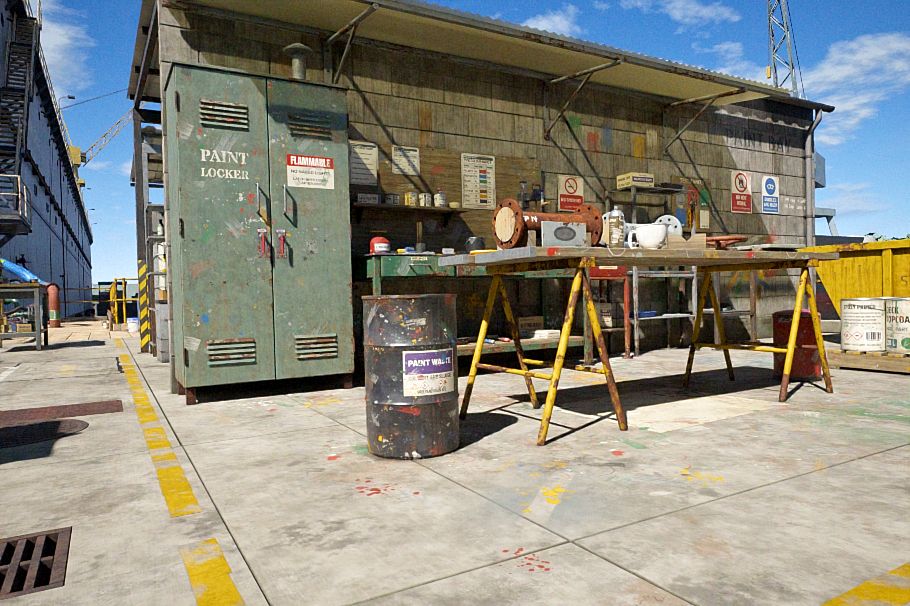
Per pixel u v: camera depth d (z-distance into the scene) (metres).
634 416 2.856
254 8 3.964
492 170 5.040
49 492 1.931
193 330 3.451
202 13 3.904
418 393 2.198
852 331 4.205
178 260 3.513
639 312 5.528
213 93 3.498
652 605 1.151
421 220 4.722
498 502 1.731
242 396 3.733
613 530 1.514
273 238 3.669
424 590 1.232
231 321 3.552
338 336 3.872
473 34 4.303
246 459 2.268
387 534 1.524
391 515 1.655
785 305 7.125
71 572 1.354
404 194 4.650
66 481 2.046
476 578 1.278
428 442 2.212
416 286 4.753
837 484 1.819
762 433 2.470
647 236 2.760
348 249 3.903
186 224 3.430
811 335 3.747
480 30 4.217
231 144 3.548
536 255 2.307
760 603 1.148
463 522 1.591
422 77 4.772
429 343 2.208
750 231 6.798
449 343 2.266
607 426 2.666
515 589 1.227
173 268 3.771
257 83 3.619
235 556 1.417
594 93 5.652
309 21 4.153
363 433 2.649
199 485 1.965
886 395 3.234
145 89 6.879
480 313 5.045
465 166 4.911
